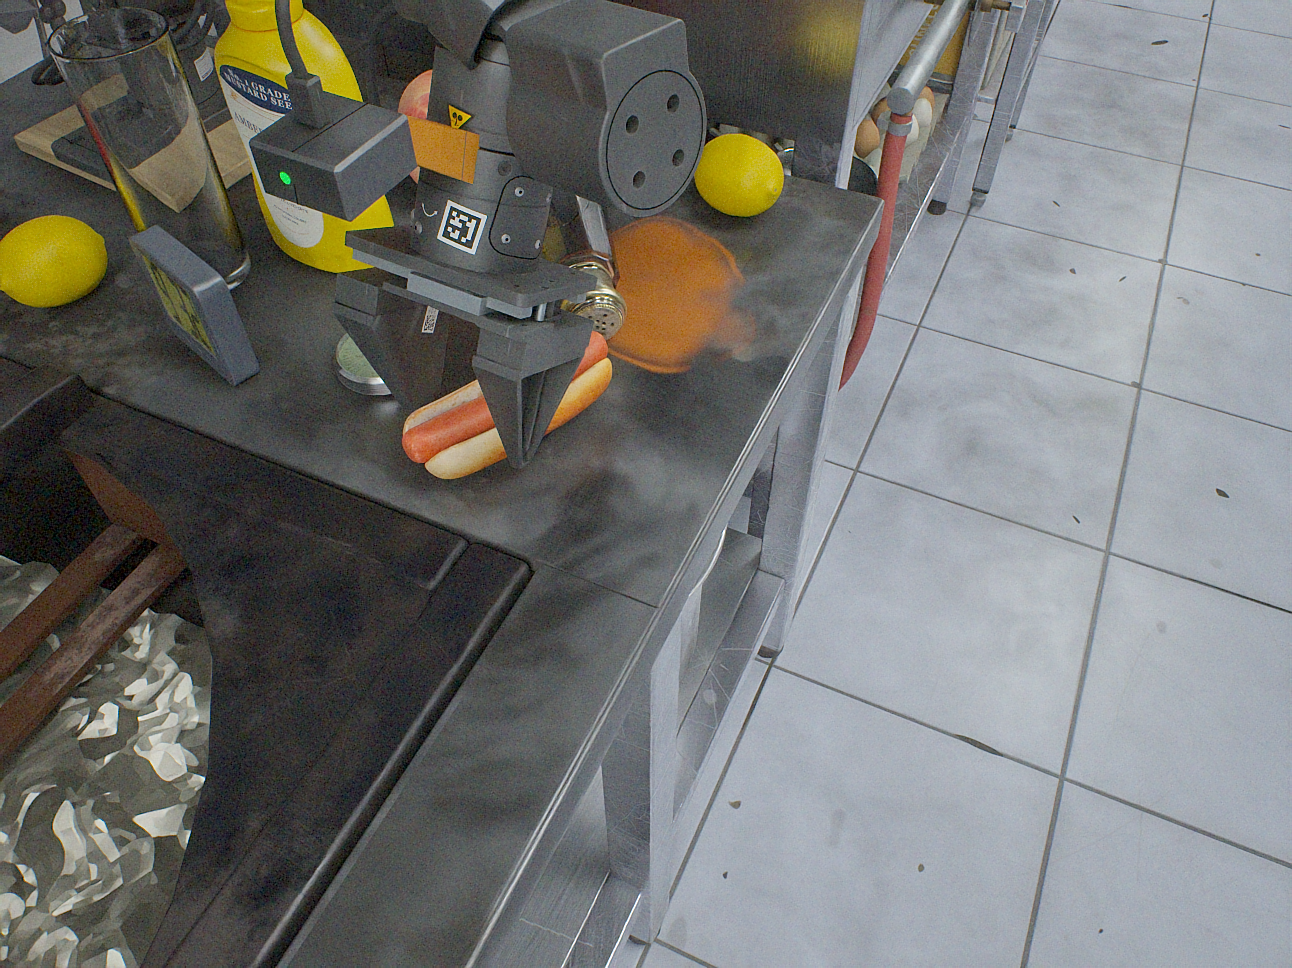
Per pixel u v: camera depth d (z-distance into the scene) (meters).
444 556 0.502
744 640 0.973
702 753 0.895
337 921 0.388
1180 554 1.253
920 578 1.229
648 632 0.477
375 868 0.402
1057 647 1.164
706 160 0.672
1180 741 1.085
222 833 0.411
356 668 0.463
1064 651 1.160
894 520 1.289
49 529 0.719
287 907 0.389
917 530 1.279
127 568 0.696
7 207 0.710
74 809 0.577
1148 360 1.490
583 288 0.480
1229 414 1.419
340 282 0.475
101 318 0.629
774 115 0.758
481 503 0.528
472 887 0.397
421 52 0.859
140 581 0.644
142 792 0.583
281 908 0.389
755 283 0.651
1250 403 1.432
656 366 0.599
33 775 0.588
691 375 0.594
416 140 0.385
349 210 0.354
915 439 1.384
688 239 0.682
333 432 0.563
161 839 0.563
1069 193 1.783
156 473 0.540
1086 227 1.716
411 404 0.528
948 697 1.121
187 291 0.537
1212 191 1.791
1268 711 1.109
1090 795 1.045
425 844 0.408
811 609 1.199
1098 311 1.566
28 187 0.727
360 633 0.475
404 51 1.341
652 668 0.537
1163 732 1.092
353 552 0.504
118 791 0.583
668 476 0.541
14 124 0.786
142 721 0.614
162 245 0.556
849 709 1.112
